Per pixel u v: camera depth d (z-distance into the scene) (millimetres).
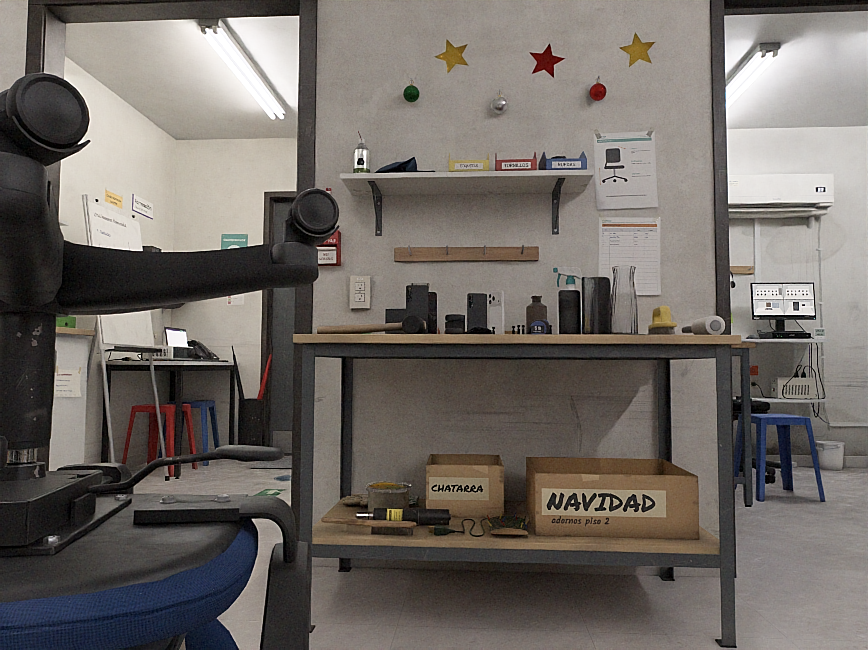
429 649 1670
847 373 4857
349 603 1991
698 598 2051
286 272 685
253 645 1688
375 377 2392
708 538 1802
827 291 4902
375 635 1755
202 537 590
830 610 1955
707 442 2295
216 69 4062
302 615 591
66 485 606
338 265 2415
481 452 2349
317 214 696
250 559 607
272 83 4259
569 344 1770
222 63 3981
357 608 1951
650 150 2369
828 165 4956
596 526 1811
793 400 4605
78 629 441
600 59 2402
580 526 1814
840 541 2739
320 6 2491
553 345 1773
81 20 2666
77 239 4018
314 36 2471
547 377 2348
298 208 690
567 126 2396
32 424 637
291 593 615
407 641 1718
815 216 4894
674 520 1797
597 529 1810
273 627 574
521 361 2358
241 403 4965
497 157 2408
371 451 2377
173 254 662
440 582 2190
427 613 1914
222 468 4596
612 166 2375
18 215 424
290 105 4616
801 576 2274
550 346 1774
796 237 4941
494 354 1783
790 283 4740
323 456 2389
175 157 5326
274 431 5229
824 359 4875
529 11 2432
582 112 2395
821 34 3597
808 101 4499
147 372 4876
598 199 2369
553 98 2406
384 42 2465
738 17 3427
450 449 2357
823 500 3549
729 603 1698
